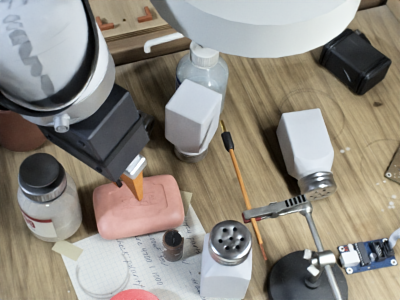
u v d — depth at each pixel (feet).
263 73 2.600
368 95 2.568
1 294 2.030
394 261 2.167
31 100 1.283
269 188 2.302
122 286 2.065
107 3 2.713
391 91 2.586
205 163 2.345
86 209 2.214
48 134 1.662
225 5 1.277
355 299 2.089
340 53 2.508
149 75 2.559
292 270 2.070
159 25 2.663
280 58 2.650
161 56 2.619
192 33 1.321
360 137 2.451
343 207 2.277
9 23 1.111
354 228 2.233
